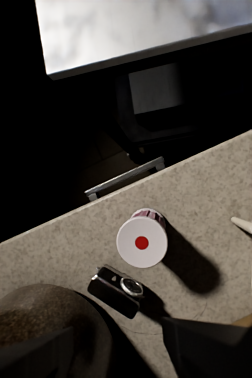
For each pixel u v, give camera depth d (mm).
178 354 77
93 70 266
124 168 1014
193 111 736
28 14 1061
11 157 1101
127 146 758
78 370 144
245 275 191
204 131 760
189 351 68
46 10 259
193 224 197
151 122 772
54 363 72
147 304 206
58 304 181
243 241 191
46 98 1062
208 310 197
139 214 168
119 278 195
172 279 201
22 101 1082
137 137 781
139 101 676
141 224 143
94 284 176
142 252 143
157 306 204
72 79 279
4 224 1119
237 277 193
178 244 199
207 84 643
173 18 237
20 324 151
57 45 258
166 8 238
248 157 188
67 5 255
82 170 1046
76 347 155
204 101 657
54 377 71
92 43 252
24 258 224
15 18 1072
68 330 87
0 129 1105
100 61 252
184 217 198
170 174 198
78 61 255
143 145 795
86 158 1040
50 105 1060
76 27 254
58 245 218
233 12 228
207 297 197
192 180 196
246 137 188
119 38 247
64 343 82
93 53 252
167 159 982
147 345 207
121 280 186
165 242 140
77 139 1044
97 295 175
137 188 204
